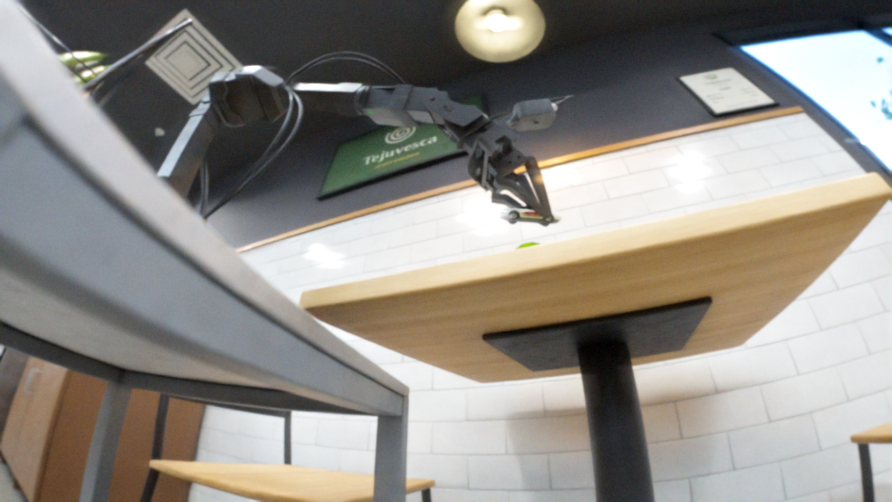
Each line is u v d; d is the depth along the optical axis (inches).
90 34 57.22
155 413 40.73
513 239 45.91
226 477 17.13
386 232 56.58
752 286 13.49
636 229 11.03
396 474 12.79
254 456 40.27
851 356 21.81
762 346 26.58
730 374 26.57
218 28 64.26
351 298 14.20
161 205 3.48
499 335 17.36
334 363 8.31
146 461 36.02
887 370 19.28
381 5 63.99
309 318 7.18
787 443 20.73
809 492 17.30
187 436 43.70
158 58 67.71
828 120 35.42
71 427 29.01
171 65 70.26
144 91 76.20
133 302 3.05
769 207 9.37
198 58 69.75
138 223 3.28
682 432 25.50
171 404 43.68
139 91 75.87
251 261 68.68
